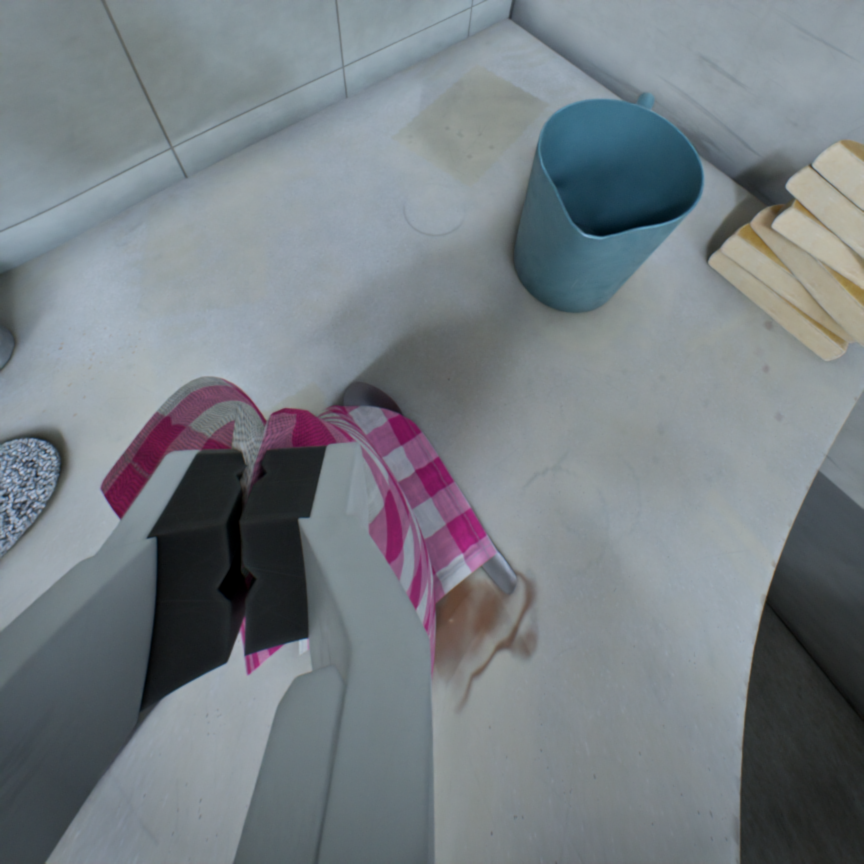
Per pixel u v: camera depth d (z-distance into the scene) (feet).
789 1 1.622
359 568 0.199
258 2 1.594
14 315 1.505
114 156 1.588
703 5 1.857
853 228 1.388
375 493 0.458
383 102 2.146
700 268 1.776
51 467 1.263
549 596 1.199
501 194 1.905
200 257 1.667
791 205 1.469
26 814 0.213
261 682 1.112
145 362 1.452
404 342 1.550
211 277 1.628
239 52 1.664
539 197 1.339
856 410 2.194
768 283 1.633
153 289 1.587
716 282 1.747
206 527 0.226
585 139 1.549
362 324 1.574
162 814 1.070
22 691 0.200
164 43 1.470
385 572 0.197
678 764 1.125
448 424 1.421
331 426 0.439
